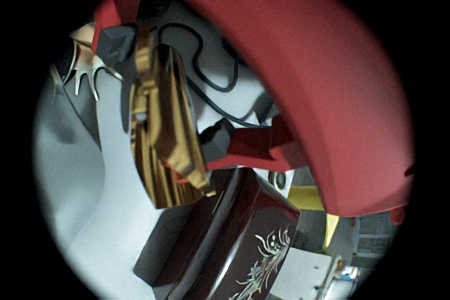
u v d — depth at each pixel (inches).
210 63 8.03
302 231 81.12
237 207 4.22
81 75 3.27
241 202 4.29
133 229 4.37
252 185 4.56
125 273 3.54
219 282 3.08
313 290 26.42
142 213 4.75
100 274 2.83
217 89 7.80
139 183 4.93
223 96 8.19
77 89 3.38
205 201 5.66
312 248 94.03
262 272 4.11
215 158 2.42
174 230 5.37
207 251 3.64
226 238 3.73
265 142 2.25
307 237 86.45
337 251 96.37
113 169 4.38
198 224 4.96
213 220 4.47
